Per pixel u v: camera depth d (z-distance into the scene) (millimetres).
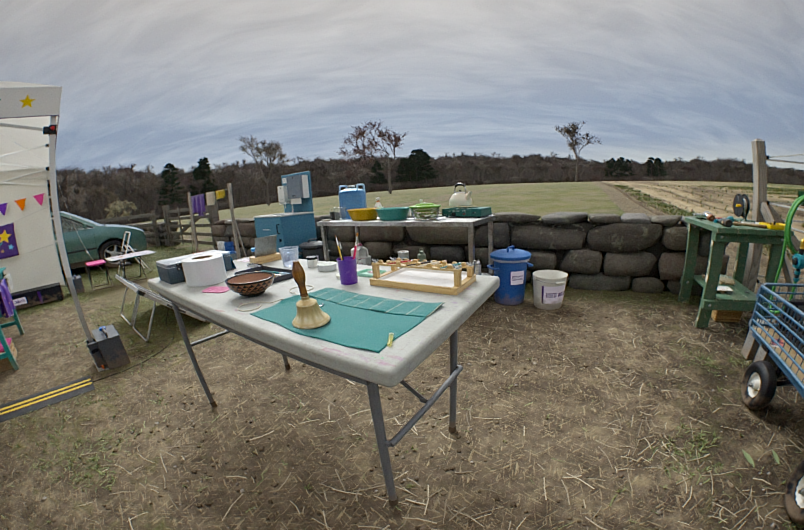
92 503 472
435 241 3315
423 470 866
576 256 2613
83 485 532
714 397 897
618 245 2397
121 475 652
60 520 336
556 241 2686
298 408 1245
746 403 748
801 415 539
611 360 1422
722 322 1529
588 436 914
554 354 1589
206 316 778
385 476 677
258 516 626
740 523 292
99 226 4386
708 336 1412
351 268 944
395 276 993
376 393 612
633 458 738
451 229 3197
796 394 658
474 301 762
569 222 2612
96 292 3073
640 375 1228
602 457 787
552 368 1450
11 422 660
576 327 1890
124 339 1835
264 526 589
